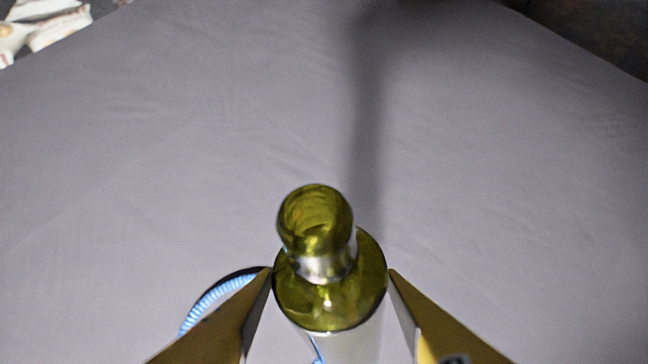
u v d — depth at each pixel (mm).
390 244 486
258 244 475
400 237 491
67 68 594
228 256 465
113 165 516
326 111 585
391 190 524
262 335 424
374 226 496
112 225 475
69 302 428
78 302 429
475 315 449
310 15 691
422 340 118
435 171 544
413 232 496
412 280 465
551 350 435
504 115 603
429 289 461
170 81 595
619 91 645
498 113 605
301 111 582
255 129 560
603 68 671
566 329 448
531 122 600
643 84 657
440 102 608
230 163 529
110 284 440
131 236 470
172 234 474
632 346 443
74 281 440
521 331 443
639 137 599
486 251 489
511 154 567
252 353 414
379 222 500
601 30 2121
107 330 417
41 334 411
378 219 502
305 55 641
